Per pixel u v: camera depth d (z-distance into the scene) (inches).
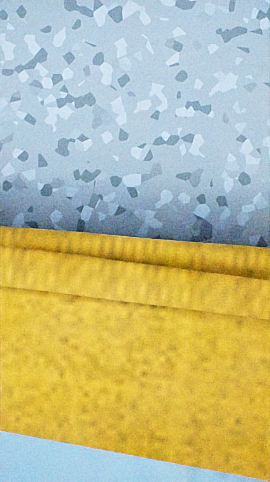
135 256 10.37
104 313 10.19
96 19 11.07
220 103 10.86
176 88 10.92
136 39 11.00
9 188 11.00
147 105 10.93
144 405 10.07
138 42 11.00
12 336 10.27
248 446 9.92
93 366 10.16
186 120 10.88
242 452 9.92
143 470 2.30
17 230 10.55
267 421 9.93
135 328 10.15
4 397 10.23
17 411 10.20
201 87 10.89
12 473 2.21
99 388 10.13
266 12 10.89
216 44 10.92
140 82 10.96
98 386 10.14
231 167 10.79
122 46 11.01
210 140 10.84
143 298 10.18
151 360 10.11
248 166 10.77
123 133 10.93
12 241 10.51
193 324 10.10
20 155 11.02
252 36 10.89
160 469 2.32
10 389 10.23
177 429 10.01
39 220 10.94
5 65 11.12
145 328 10.14
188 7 10.98
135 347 10.13
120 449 10.06
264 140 10.78
